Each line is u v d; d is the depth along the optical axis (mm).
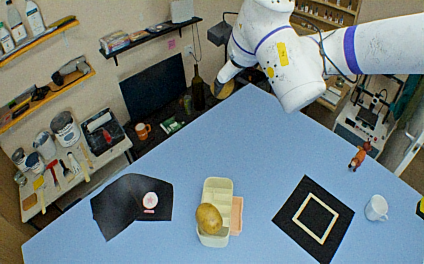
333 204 745
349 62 355
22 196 930
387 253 567
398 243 580
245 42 438
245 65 508
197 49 1879
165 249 673
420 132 674
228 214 672
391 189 748
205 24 1795
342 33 358
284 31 363
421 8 829
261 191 818
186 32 1699
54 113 1203
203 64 2026
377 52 289
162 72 1504
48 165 1062
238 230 711
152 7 1374
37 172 1050
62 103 1220
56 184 984
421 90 720
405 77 1137
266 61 387
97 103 1427
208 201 736
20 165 1011
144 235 708
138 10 1312
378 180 790
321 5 1429
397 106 1096
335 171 852
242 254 653
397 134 1146
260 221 731
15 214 814
